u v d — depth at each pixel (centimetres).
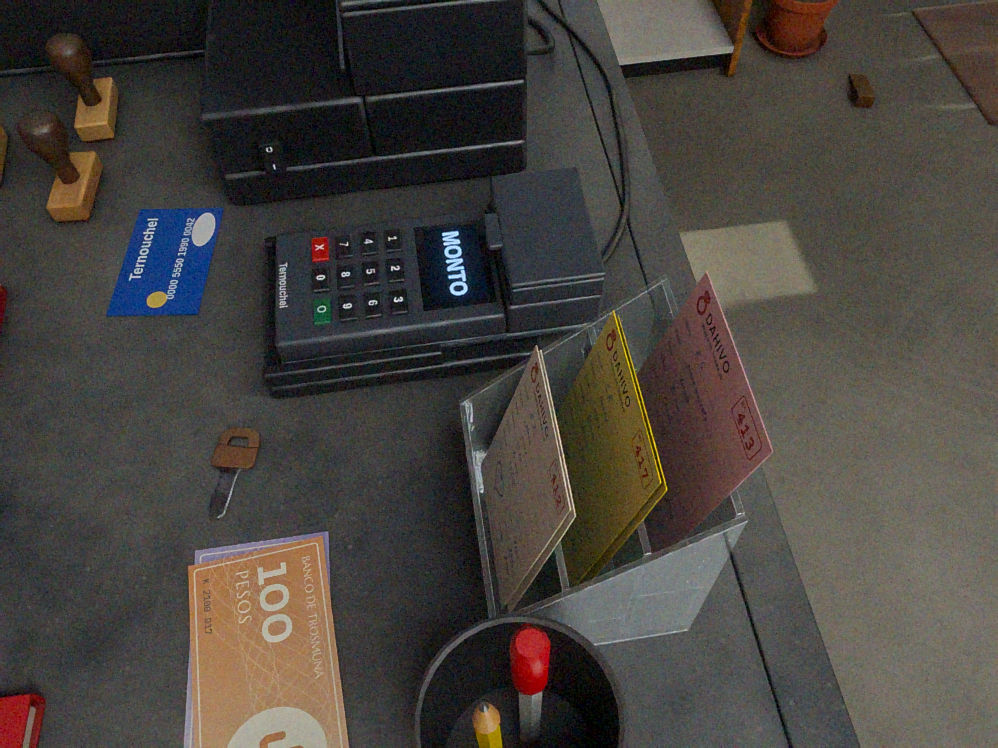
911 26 217.2
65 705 37.5
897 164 189.6
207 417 45.6
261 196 53.3
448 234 47.3
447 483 43.1
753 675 37.6
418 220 48.1
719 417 29.5
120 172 56.3
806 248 176.4
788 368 160.0
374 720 36.9
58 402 46.3
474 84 49.0
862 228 179.2
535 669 24.2
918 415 153.8
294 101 48.4
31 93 61.0
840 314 166.8
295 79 49.5
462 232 47.4
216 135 49.0
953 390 156.6
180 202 54.6
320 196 54.6
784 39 208.7
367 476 43.4
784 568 40.3
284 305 44.9
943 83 204.6
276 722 36.7
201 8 59.7
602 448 33.6
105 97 57.9
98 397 46.4
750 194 185.4
